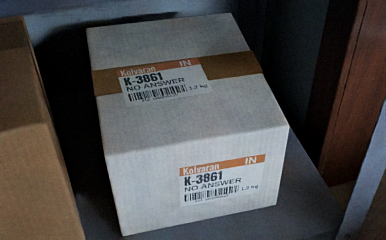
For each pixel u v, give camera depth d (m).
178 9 0.763
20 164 0.419
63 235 0.506
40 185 0.445
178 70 0.587
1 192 0.432
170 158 0.517
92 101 0.754
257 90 0.572
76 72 0.778
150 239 0.592
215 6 0.783
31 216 0.468
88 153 0.680
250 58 0.613
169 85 0.567
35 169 0.430
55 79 0.773
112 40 0.623
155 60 0.600
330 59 0.664
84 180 0.648
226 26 0.660
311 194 0.653
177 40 0.631
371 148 0.507
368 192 0.570
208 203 0.592
